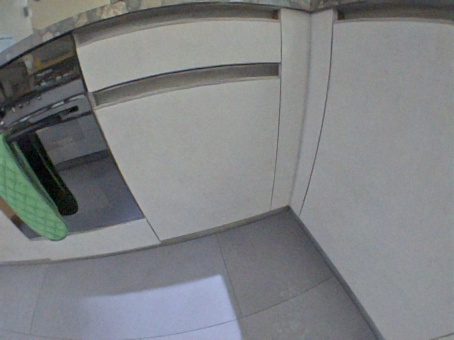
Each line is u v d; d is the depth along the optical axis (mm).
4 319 313
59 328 388
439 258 174
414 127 213
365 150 338
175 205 584
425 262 203
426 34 134
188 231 681
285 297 540
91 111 348
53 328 380
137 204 563
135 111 384
